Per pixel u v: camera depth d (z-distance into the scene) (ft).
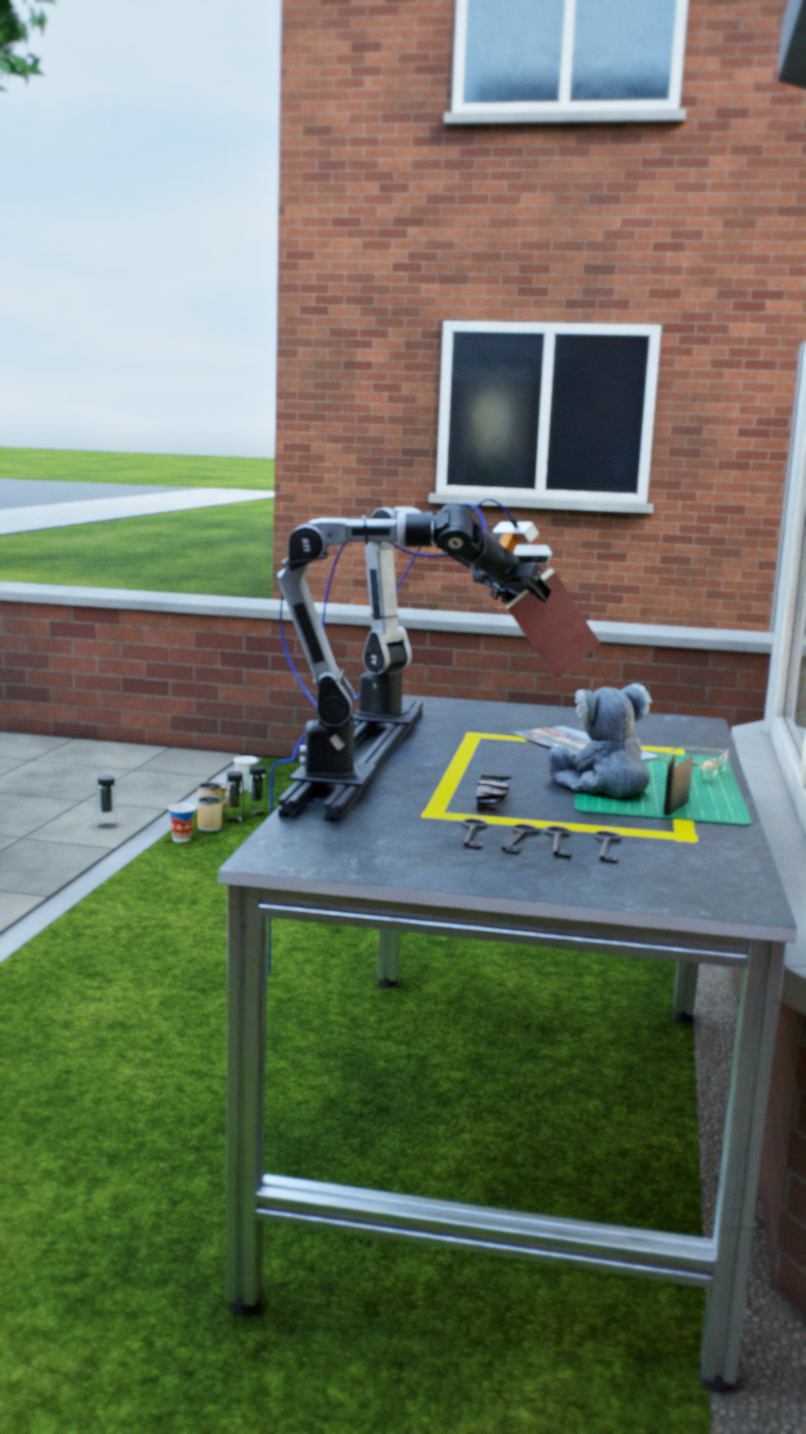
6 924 11.214
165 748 17.480
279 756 17.217
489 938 5.686
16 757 16.732
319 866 5.922
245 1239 6.291
